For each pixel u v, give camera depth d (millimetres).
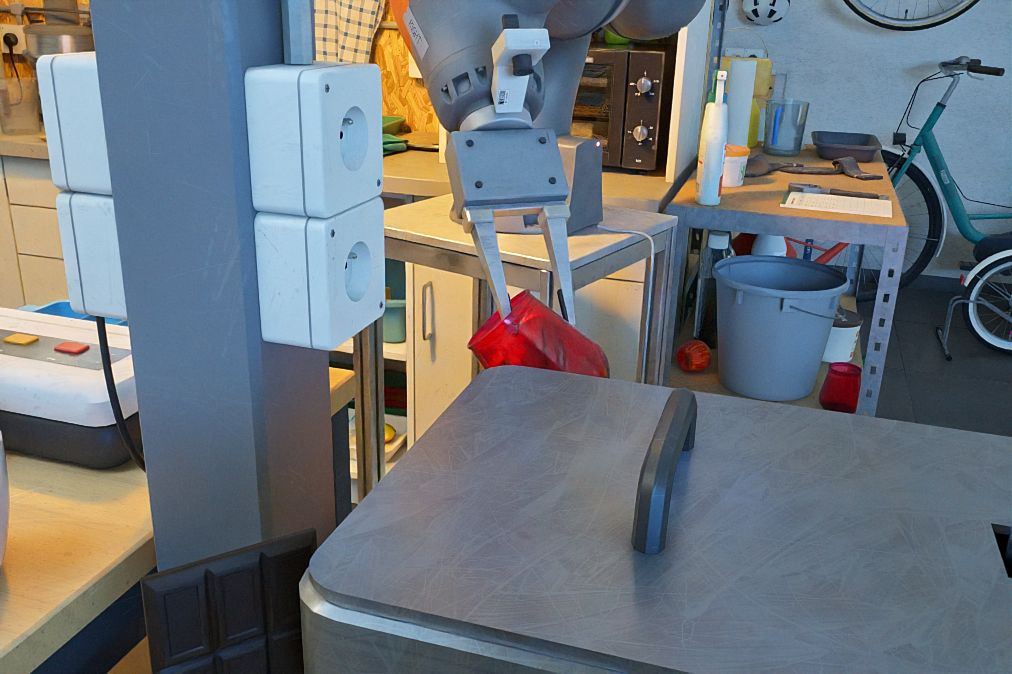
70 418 774
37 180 2406
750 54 4337
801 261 2151
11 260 2520
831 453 437
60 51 2492
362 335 1671
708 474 414
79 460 788
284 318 584
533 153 785
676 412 393
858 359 2285
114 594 676
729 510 386
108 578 667
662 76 2049
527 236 1534
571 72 1528
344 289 590
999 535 458
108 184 591
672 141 2049
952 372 3490
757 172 2186
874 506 392
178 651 384
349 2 2525
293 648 415
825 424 466
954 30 4099
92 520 723
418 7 798
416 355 2235
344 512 1050
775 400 2032
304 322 580
